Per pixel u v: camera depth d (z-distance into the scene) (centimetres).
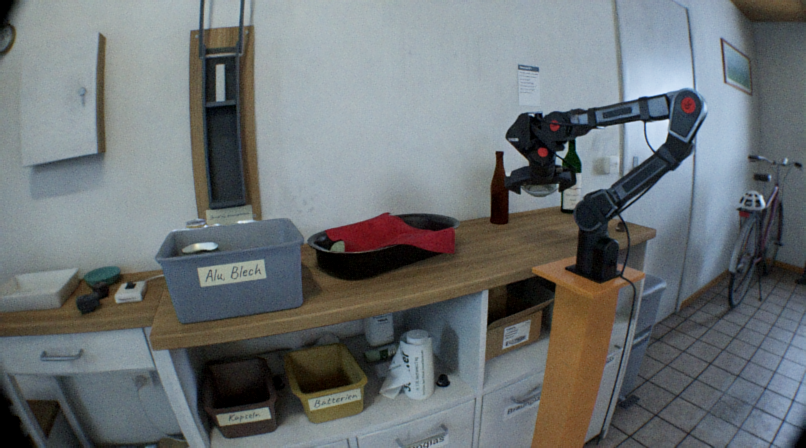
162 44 85.5
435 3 117.0
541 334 118.4
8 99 64.2
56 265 79.9
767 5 200.7
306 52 103.7
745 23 243.7
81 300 63.5
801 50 209.1
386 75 115.0
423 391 90.1
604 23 151.6
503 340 108.1
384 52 113.3
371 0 108.3
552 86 143.0
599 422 126.2
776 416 105.1
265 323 65.0
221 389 86.6
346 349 97.0
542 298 124.3
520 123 80.7
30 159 66.1
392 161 120.7
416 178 125.1
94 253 85.7
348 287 80.7
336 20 105.3
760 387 129.2
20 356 53.4
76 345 61.4
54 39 68.7
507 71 132.9
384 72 114.5
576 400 76.8
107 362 65.3
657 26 171.4
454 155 129.5
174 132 92.0
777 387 123.2
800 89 222.1
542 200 149.7
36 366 55.8
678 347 186.6
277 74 101.5
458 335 98.0
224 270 63.0
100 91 77.1
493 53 129.3
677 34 182.1
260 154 103.6
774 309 197.4
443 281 82.7
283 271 67.8
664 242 201.2
